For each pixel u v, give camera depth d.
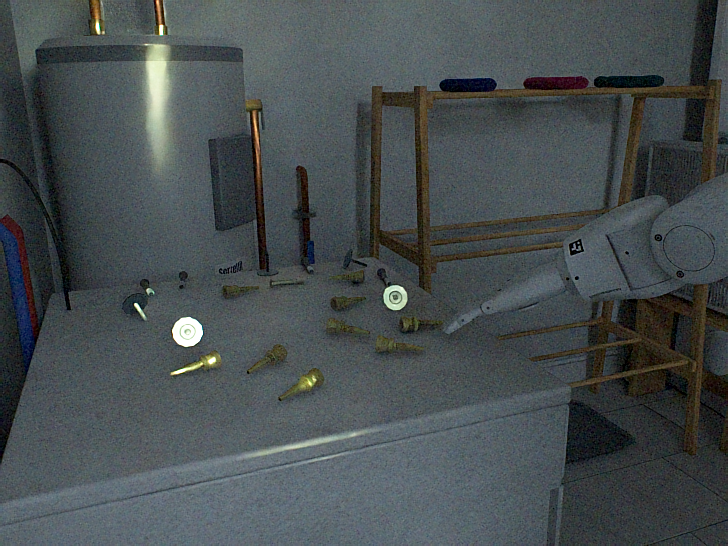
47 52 1.319
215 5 1.777
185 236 1.407
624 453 2.105
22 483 0.555
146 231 1.376
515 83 2.156
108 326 0.912
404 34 1.982
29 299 0.937
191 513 0.589
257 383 0.731
